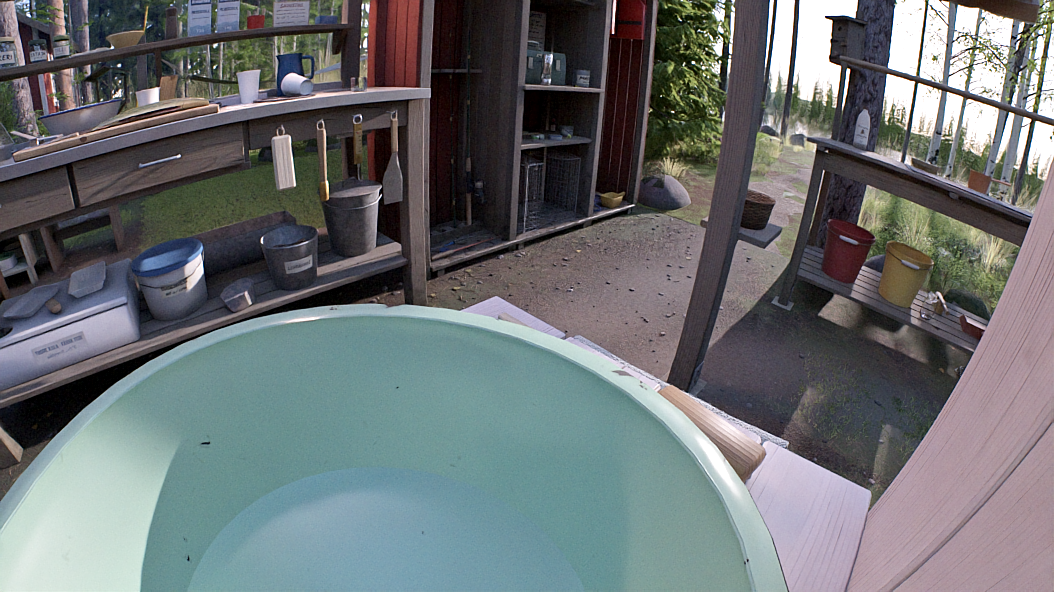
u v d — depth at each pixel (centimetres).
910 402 125.9
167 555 14.3
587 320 179.0
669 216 314.4
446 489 24.2
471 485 24.5
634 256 241.8
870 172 149.2
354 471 24.4
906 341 168.3
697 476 15.6
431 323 24.4
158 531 14.6
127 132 78.3
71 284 91.5
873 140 207.2
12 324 72.0
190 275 115.9
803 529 21.0
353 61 170.1
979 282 219.9
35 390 71.6
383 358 24.7
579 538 20.2
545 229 252.6
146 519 14.2
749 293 208.9
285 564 17.6
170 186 93.5
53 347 78.5
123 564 11.7
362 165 412.3
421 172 157.0
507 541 21.2
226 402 20.5
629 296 199.4
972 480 10.3
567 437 21.9
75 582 8.9
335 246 165.8
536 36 250.2
